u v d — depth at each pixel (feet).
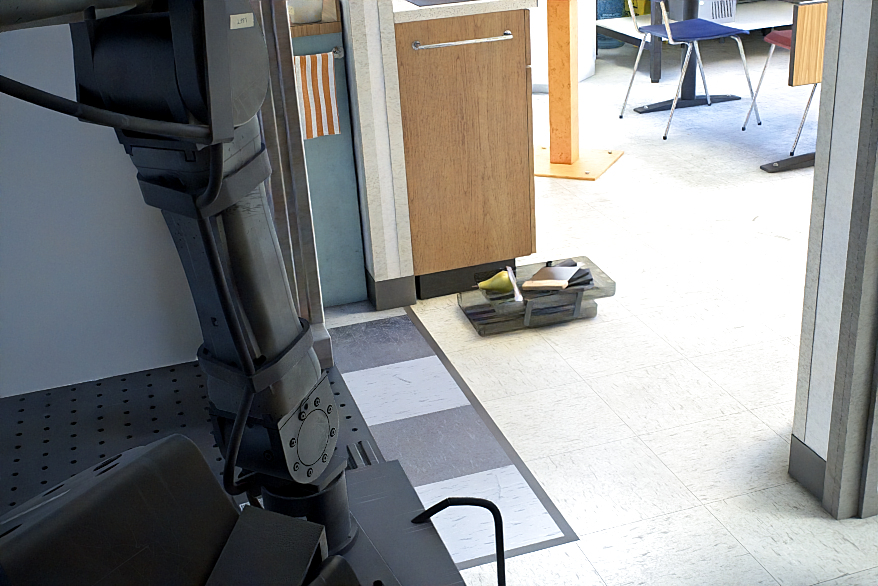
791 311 10.147
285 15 3.283
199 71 1.767
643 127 16.607
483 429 8.488
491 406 8.820
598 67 20.939
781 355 9.336
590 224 12.707
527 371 9.352
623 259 11.621
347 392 3.467
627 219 12.789
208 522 0.822
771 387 8.825
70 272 3.498
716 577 6.660
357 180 10.608
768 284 10.760
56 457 3.201
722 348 9.528
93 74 1.873
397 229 10.476
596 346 9.719
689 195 13.465
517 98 10.404
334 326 10.471
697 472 7.743
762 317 10.065
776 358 9.290
